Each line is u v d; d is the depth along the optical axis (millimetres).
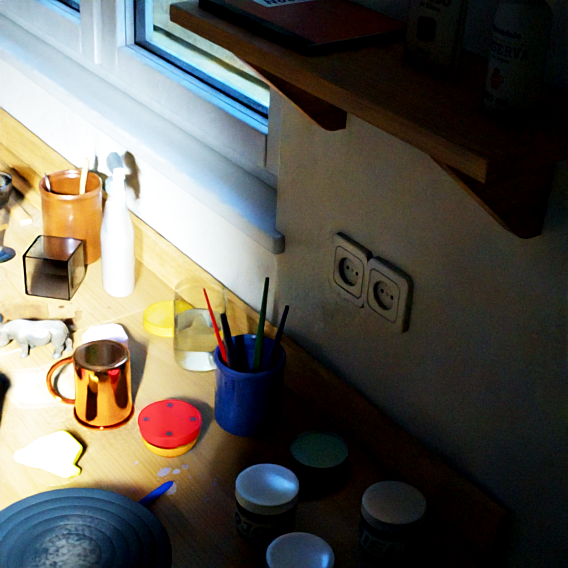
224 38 1162
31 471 1399
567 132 953
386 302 1380
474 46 1136
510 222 1086
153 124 1875
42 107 2147
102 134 1949
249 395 1447
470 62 1108
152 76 1846
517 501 1279
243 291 1682
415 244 1307
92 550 1135
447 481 1336
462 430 1329
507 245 1178
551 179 1099
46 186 1856
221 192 1652
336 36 1119
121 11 1899
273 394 1465
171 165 1731
